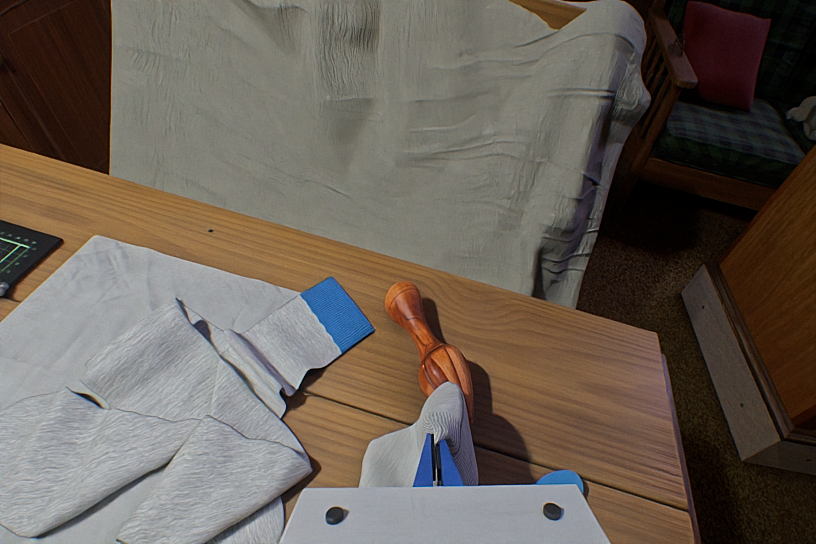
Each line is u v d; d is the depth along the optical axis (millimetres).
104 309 366
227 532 276
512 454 340
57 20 1119
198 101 763
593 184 727
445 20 626
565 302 828
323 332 381
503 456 337
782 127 1642
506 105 693
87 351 343
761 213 1263
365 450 326
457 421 239
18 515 265
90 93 1251
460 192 770
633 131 1745
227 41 733
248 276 415
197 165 798
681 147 1530
